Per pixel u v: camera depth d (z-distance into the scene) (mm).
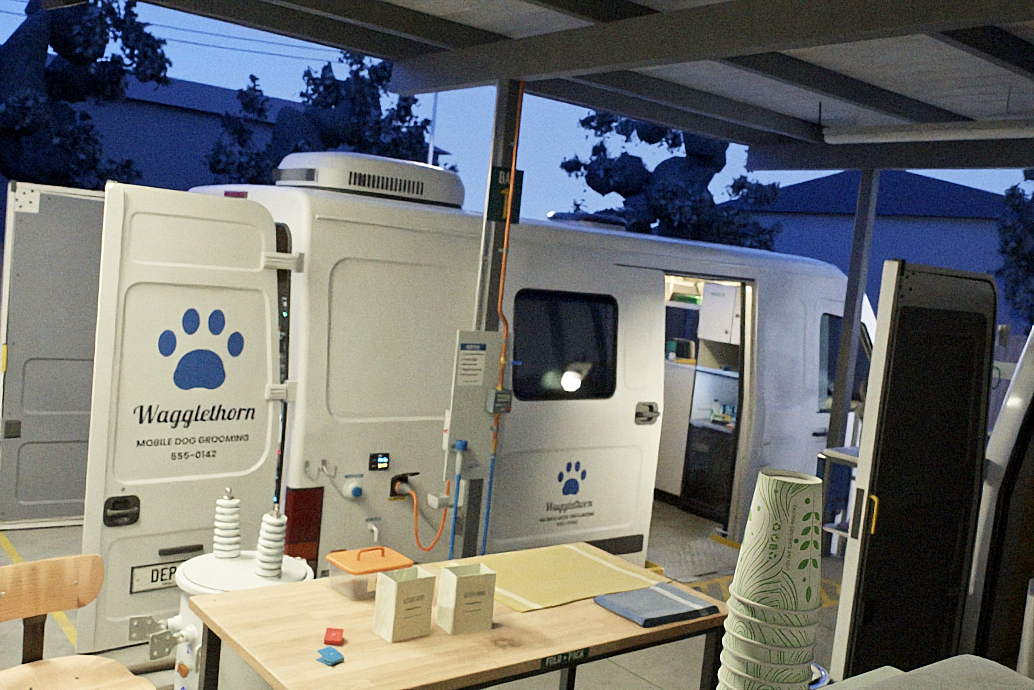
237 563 3518
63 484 5654
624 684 4325
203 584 3326
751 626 835
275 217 4799
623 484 5793
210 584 3325
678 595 2895
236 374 4364
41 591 2678
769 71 4761
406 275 4916
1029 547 4631
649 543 6601
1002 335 4260
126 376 4033
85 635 4034
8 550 5218
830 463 6290
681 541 6731
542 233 5469
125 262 3960
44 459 5580
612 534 5779
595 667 4476
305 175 5223
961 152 6036
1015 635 4659
